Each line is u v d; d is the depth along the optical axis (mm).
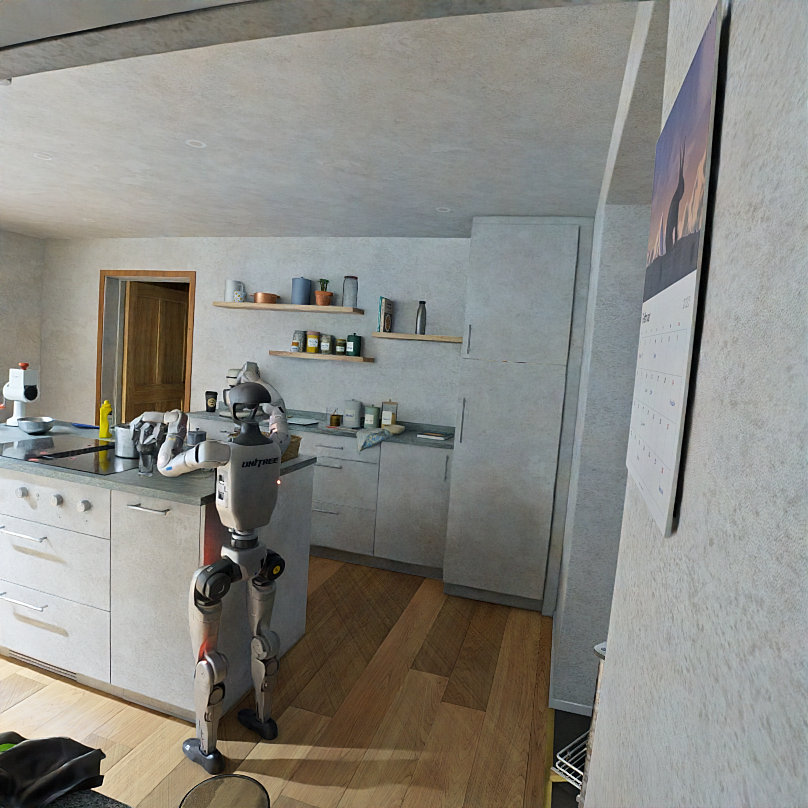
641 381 645
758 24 317
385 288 3860
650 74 1130
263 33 164
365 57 1495
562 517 3038
